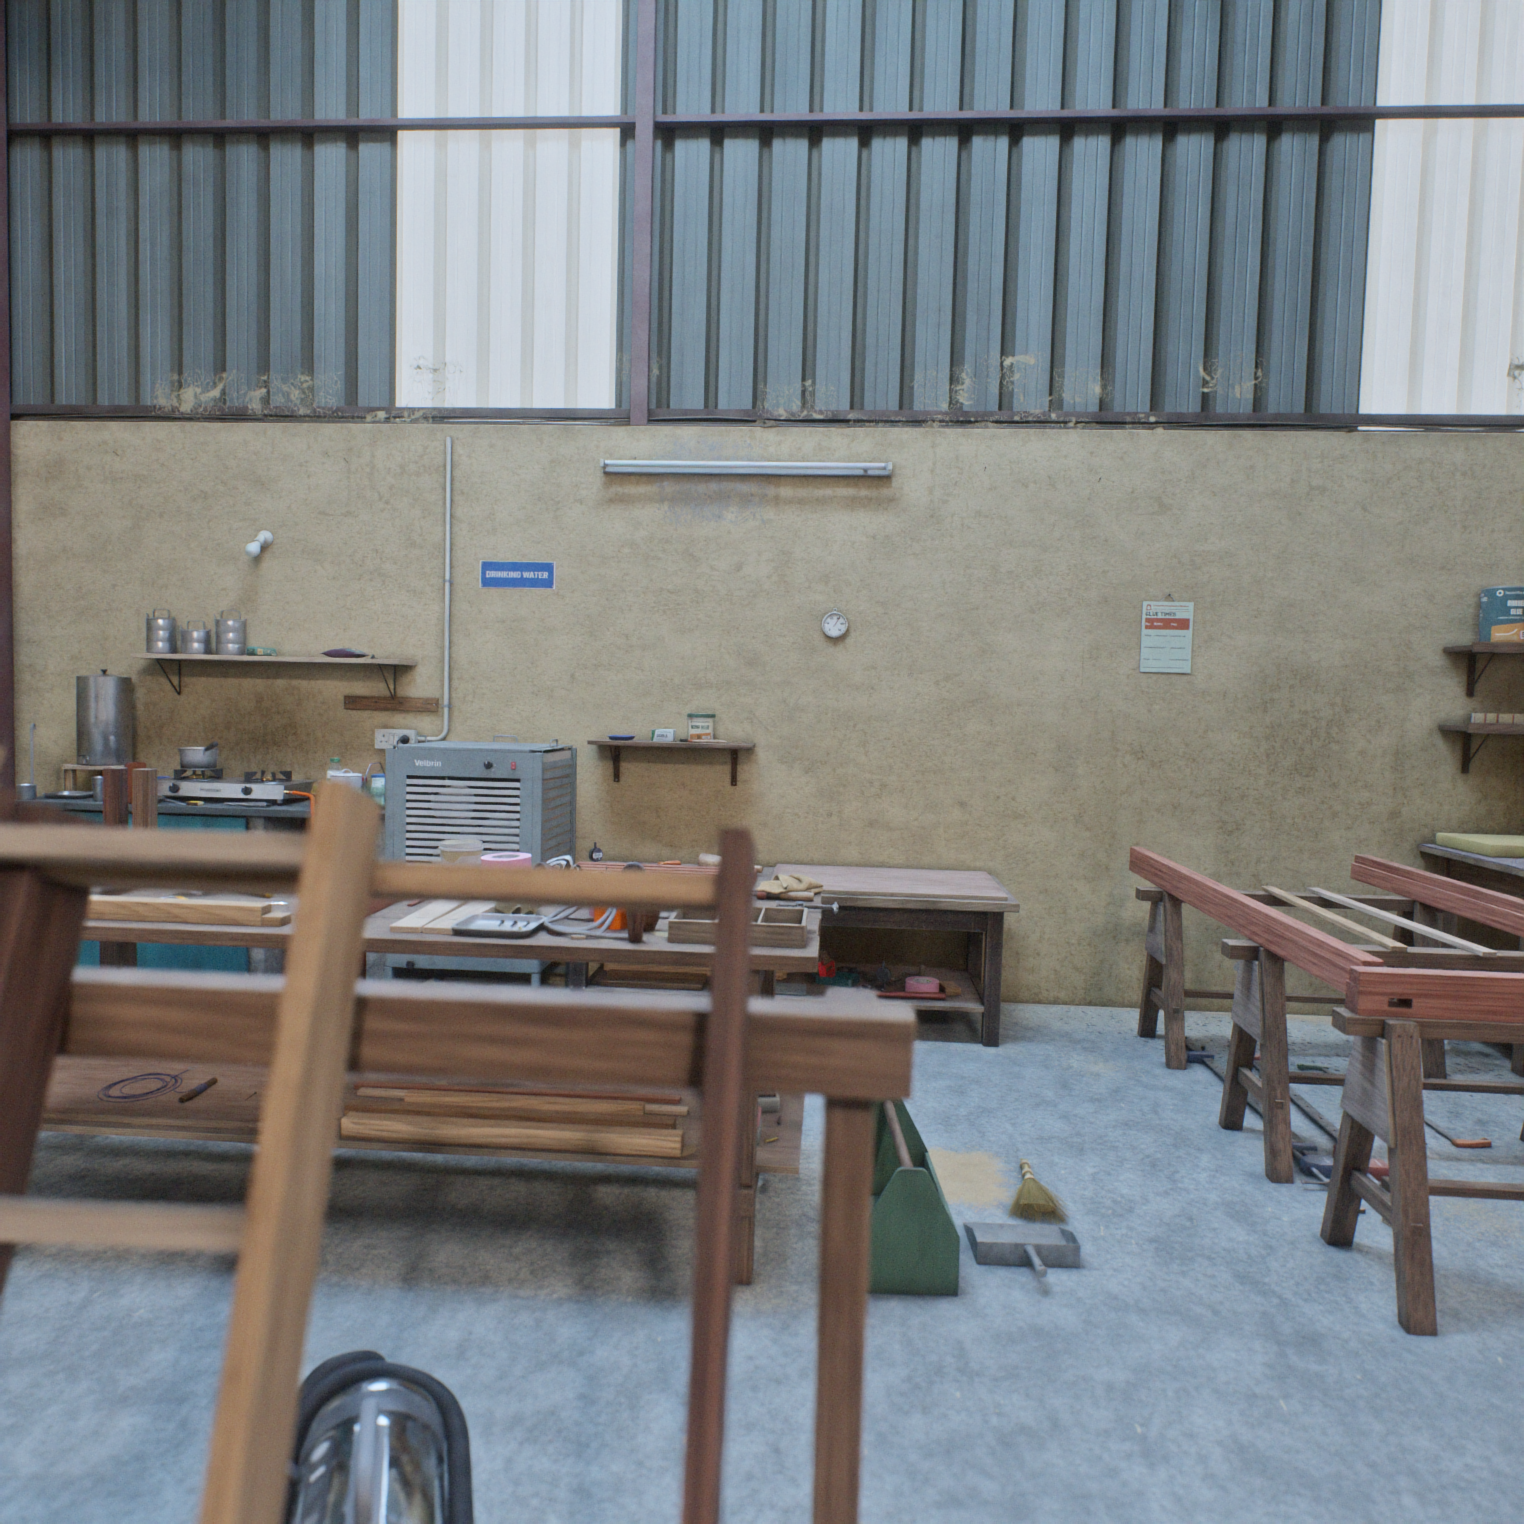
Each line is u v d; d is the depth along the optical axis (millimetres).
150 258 4885
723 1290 773
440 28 4757
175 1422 1878
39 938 906
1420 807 4519
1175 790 4588
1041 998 4677
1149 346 4592
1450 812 4511
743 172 4675
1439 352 4509
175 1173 2838
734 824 4733
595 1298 2300
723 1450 796
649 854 4768
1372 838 4540
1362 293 4519
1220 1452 1871
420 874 884
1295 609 4512
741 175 4676
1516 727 4262
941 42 4586
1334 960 2635
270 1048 939
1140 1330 2234
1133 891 4624
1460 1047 4223
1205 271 4559
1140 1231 2660
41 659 4922
